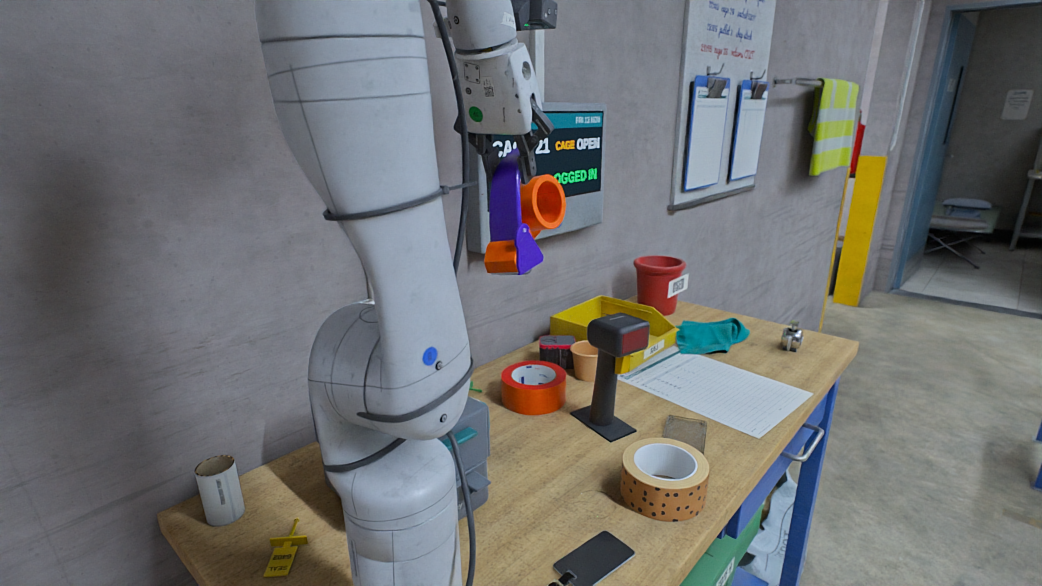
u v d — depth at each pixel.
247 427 0.777
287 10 0.281
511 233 0.729
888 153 3.831
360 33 0.287
